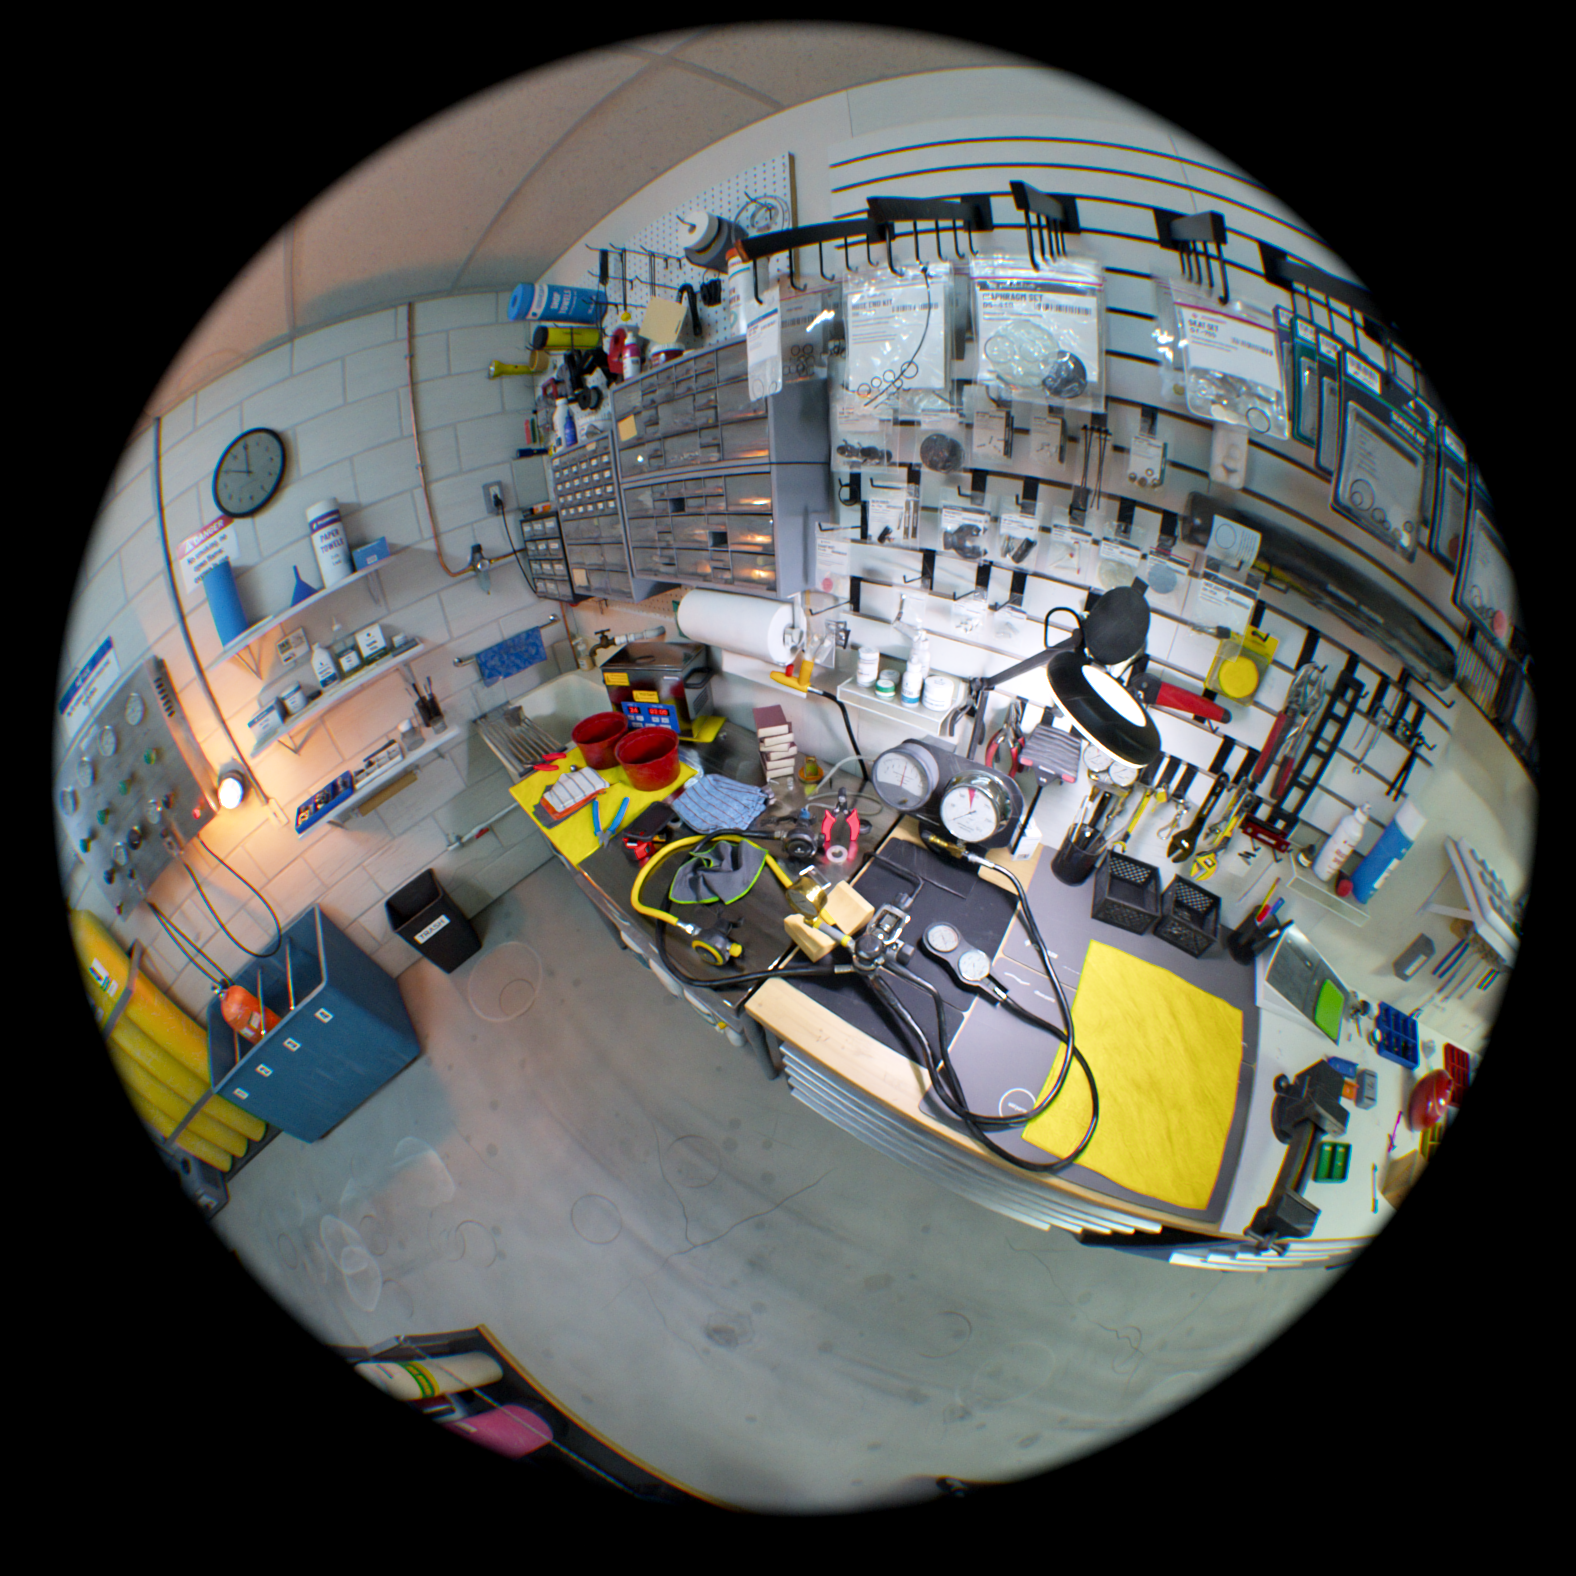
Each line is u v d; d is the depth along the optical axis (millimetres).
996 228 272
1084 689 340
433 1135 889
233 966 621
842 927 723
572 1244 713
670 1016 1438
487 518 1227
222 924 541
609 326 750
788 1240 809
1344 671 283
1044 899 748
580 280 675
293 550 658
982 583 666
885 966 592
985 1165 458
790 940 747
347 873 1145
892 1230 815
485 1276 505
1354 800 328
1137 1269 455
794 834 861
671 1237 796
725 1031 1306
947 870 816
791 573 752
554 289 566
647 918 785
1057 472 488
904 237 348
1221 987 515
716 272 536
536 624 1587
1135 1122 387
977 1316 512
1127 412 366
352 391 550
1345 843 321
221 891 607
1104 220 161
